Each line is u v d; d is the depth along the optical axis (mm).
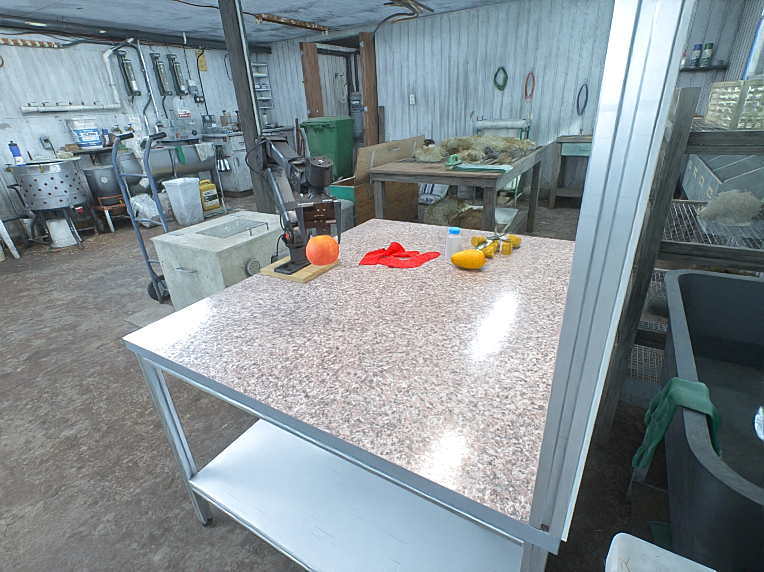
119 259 3738
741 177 1910
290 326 987
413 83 5400
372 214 3662
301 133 6658
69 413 1802
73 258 3831
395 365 819
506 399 711
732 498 490
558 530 478
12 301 2972
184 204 4602
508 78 4781
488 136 3479
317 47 6464
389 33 5307
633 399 1465
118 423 1728
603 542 1172
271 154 1196
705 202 1544
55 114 4431
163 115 5451
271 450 1264
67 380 2032
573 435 415
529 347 855
